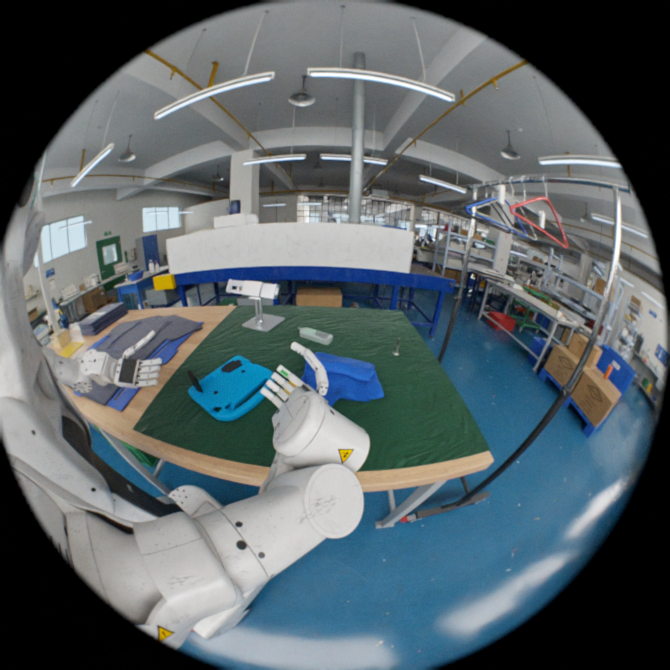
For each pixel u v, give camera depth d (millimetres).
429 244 6615
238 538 91
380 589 465
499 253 4583
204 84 1026
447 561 527
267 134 3343
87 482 92
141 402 435
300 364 659
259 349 724
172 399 471
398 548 659
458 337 2678
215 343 744
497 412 1422
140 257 5518
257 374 575
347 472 188
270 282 4742
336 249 2059
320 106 2367
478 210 8954
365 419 476
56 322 641
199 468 331
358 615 341
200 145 3229
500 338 2743
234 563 73
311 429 194
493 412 1429
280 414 264
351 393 541
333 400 521
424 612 290
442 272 4988
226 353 690
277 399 422
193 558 59
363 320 974
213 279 2197
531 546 361
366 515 847
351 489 177
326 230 1958
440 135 2749
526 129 1029
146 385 395
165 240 7014
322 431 203
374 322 960
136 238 5179
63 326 799
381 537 727
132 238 4960
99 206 2828
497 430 1252
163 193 5846
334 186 10141
